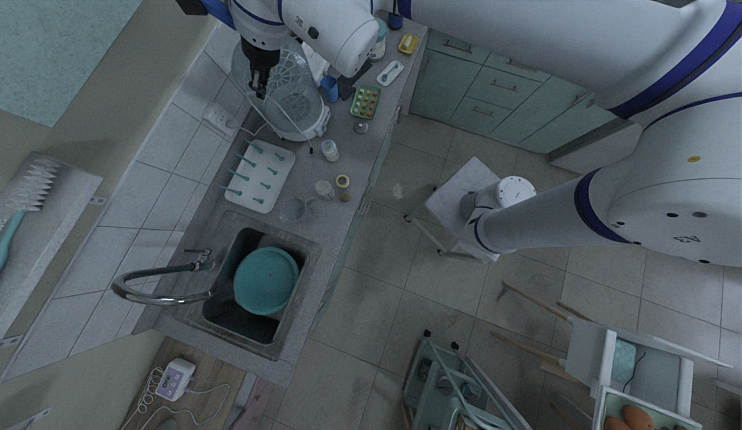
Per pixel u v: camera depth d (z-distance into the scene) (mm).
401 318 1600
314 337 1581
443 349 1449
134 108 536
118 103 505
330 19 305
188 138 690
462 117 1671
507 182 780
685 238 231
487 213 713
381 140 925
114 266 615
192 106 667
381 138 927
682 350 794
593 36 263
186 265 720
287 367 762
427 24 360
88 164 492
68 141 451
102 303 618
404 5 347
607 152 1441
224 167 855
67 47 250
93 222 537
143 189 617
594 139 1409
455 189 1069
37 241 377
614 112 312
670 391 901
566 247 1686
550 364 1220
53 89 251
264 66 440
